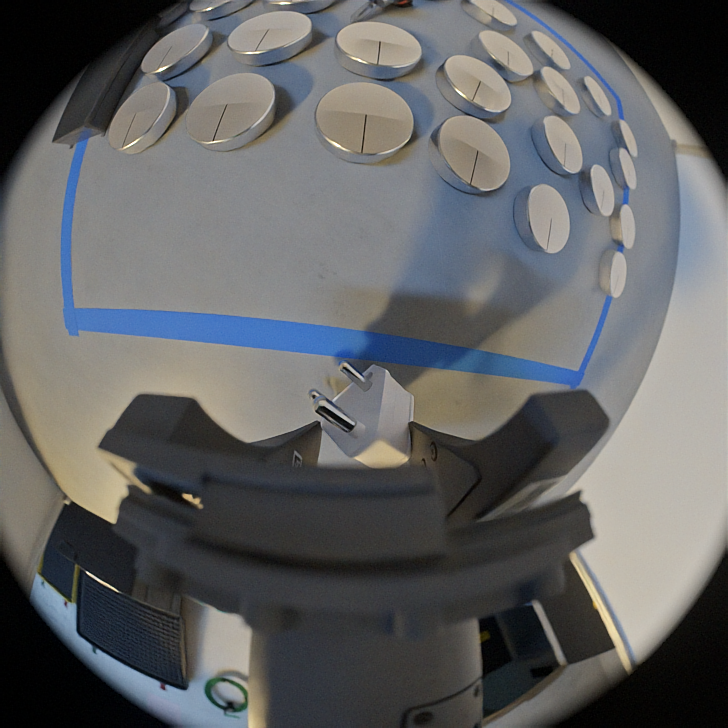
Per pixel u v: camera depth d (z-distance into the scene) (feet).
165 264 0.332
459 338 0.513
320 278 0.410
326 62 0.189
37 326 0.243
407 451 0.402
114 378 0.403
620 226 0.362
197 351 0.427
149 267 0.324
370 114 0.237
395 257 0.412
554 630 1.813
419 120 0.282
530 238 0.383
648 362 0.876
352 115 0.235
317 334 0.458
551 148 0.265
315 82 0.216
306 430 0.369
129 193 0.234
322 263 0.398
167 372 0.432
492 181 0.310
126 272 0.311
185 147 0.230
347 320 0.455
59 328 0.288
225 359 0.447
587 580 0.814
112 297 0.322
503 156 0.284
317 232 0.371
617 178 0.305
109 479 0.565
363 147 0.268
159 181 0.249
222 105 0.178
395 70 0.194
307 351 0.470
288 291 0.411
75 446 0.462
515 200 0.367
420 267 0.428
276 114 0.243
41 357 0.285
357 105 0.225
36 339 0.255
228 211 0.320
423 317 0.477
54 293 0.242
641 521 0.641
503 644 3.282
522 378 0.611
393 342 0.491
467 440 0.268
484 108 0.230
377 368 0.485
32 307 0.210
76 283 0.267
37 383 0.305
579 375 0.678
